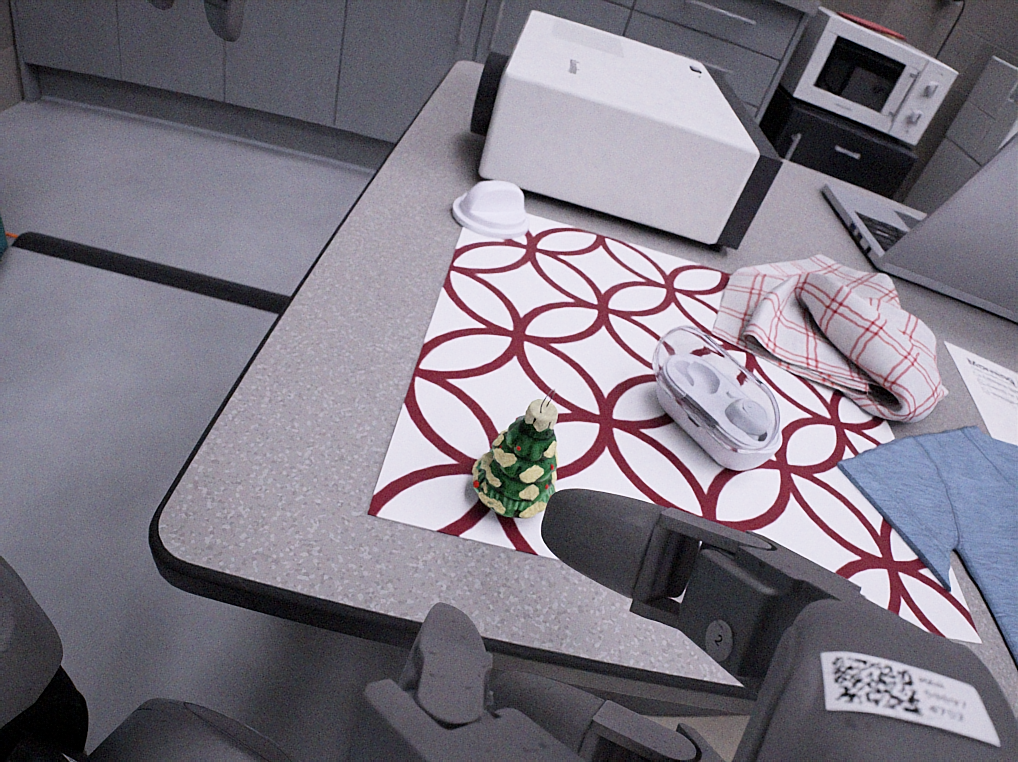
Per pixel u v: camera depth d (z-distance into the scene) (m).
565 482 0.297
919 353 0.408
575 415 0.333
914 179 2.367
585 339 0.386
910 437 0.394
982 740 0.065
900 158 1.809
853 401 0.412
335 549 0.244
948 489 0.363
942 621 0.287
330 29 1.740
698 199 0.492
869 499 0.339
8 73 1.848
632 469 0.314
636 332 0.406
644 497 0.302
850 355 0.418
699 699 0.243
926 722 0.067
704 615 0.132
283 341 0.322
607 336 0.394
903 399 0.383
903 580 0.301
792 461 0.349
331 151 2.064
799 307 0.457
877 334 0.406
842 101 1.775
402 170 0.499
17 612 0.175
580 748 0.154
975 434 0.417
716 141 0.460
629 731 0.152
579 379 0.356
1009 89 1.799
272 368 0.306
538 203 0.513
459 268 0.410
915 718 0.068
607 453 0.318
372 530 0.254
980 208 0.506
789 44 1.622
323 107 1.901
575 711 0.159
